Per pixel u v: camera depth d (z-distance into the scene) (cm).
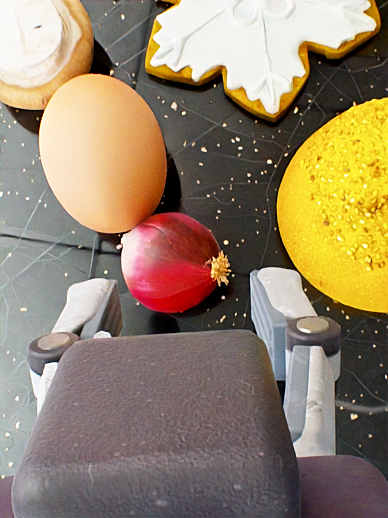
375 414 21.2
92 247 23.2
